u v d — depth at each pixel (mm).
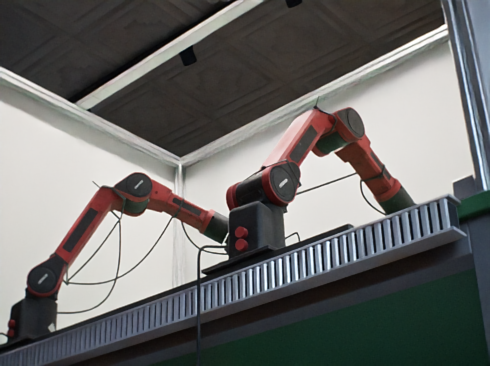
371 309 1151
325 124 1374
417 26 4621
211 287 1079
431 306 1149
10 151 2179
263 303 1037
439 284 1070
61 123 2362
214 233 1676
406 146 2090
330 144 1423
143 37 4644
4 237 2068
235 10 2034
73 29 4570
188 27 4552
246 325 1066
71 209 2280
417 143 2069
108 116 5395
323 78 5077
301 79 5078
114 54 4792
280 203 1175
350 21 4576
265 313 1047
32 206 2175
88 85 5073
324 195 2228
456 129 2000
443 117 2040
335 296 979
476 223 879
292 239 2253
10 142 2189
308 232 2221
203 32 2109
